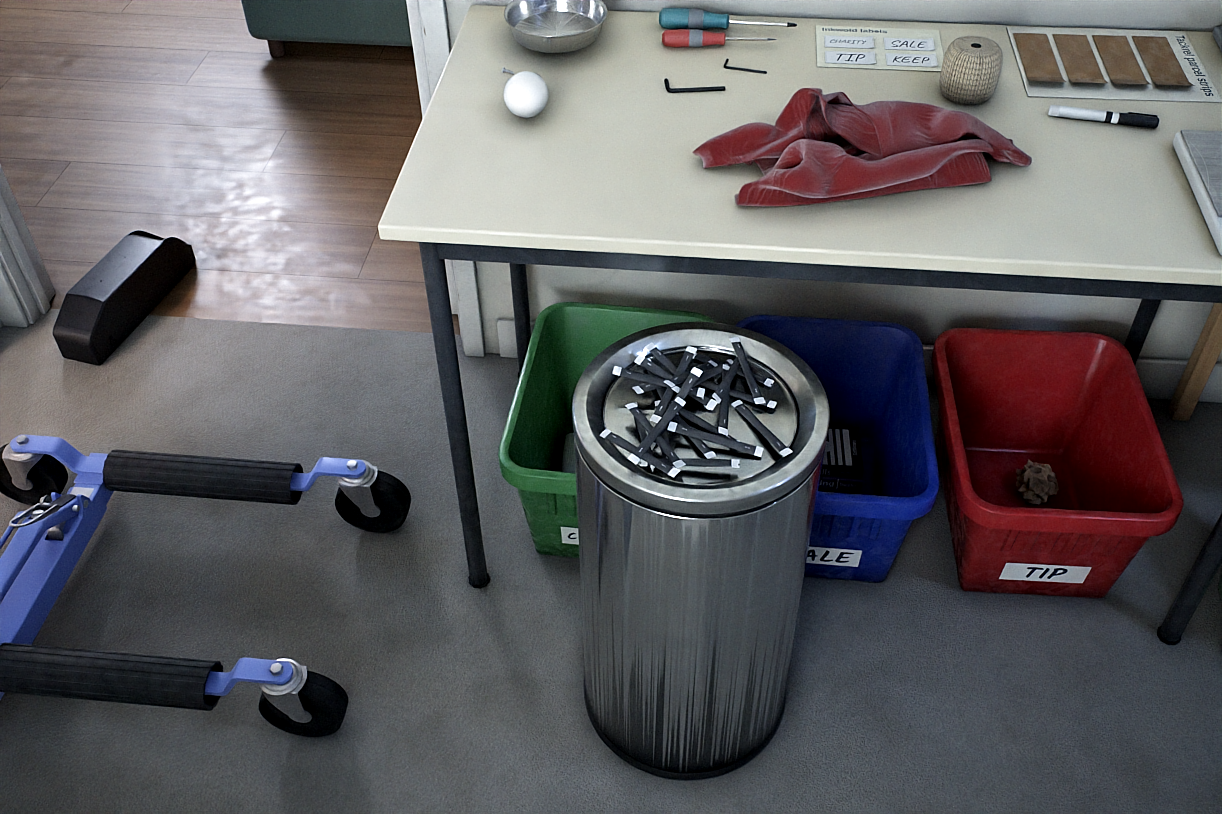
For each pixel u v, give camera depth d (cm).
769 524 133.5
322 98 308.2
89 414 224.7
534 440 197.8
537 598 192.9
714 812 166.2
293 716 170.3
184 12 343.6
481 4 184.8
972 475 210.9
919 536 201.5
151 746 174.5
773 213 142.7
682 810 166.5
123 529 204.3
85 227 268.0
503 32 176.5
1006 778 169.6
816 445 133.4
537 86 155.0
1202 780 169.3
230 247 262.2
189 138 294.7
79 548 193.7
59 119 301.5
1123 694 179.3
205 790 169.4
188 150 290.7
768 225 141.0
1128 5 174.6
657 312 205.9
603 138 155.2
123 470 198.1
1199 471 211.7
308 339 239.7
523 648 186.0
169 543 201.9
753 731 166.4
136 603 193.0
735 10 181.2
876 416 213.8
